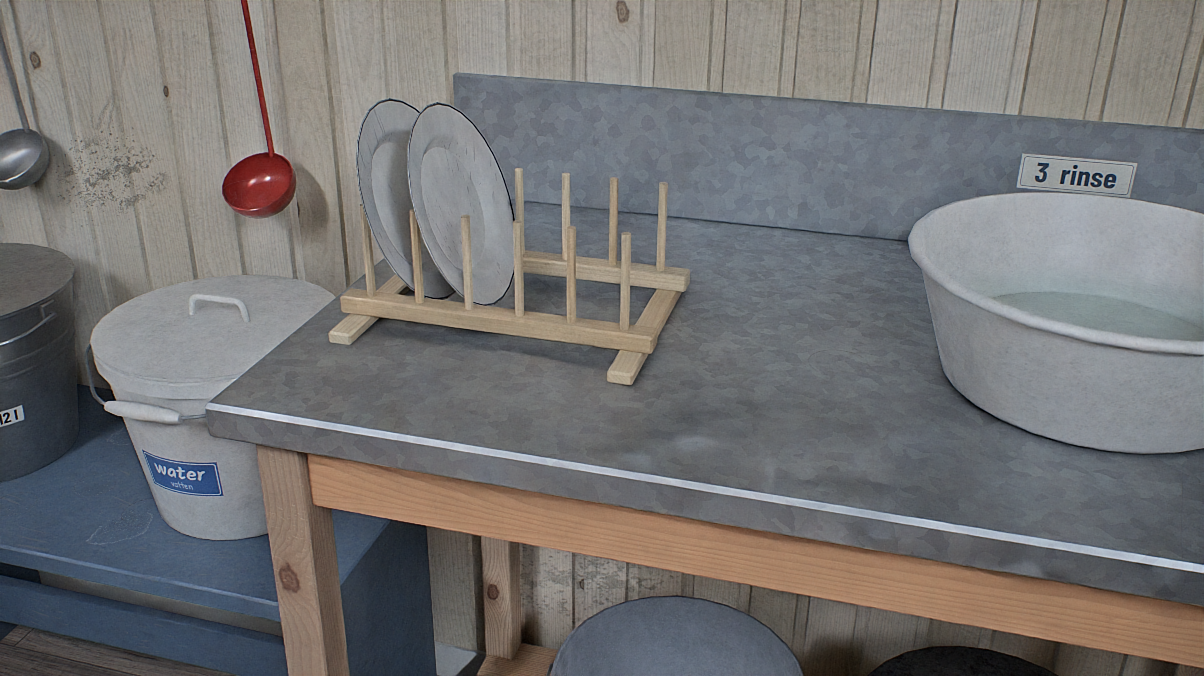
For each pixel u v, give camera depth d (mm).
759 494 864
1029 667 1370
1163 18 1186
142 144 1614
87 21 1554
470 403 986
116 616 1739
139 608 1735
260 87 1485
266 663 1688
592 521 960
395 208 1131
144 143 1612
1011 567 826
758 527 873
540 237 1350
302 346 1083
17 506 1529
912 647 1608
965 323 934
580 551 977
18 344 1503
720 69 1345
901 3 1251
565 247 1201
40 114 1642
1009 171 1279
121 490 1566
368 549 1455
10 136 1643
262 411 970
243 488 1421
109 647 1945
